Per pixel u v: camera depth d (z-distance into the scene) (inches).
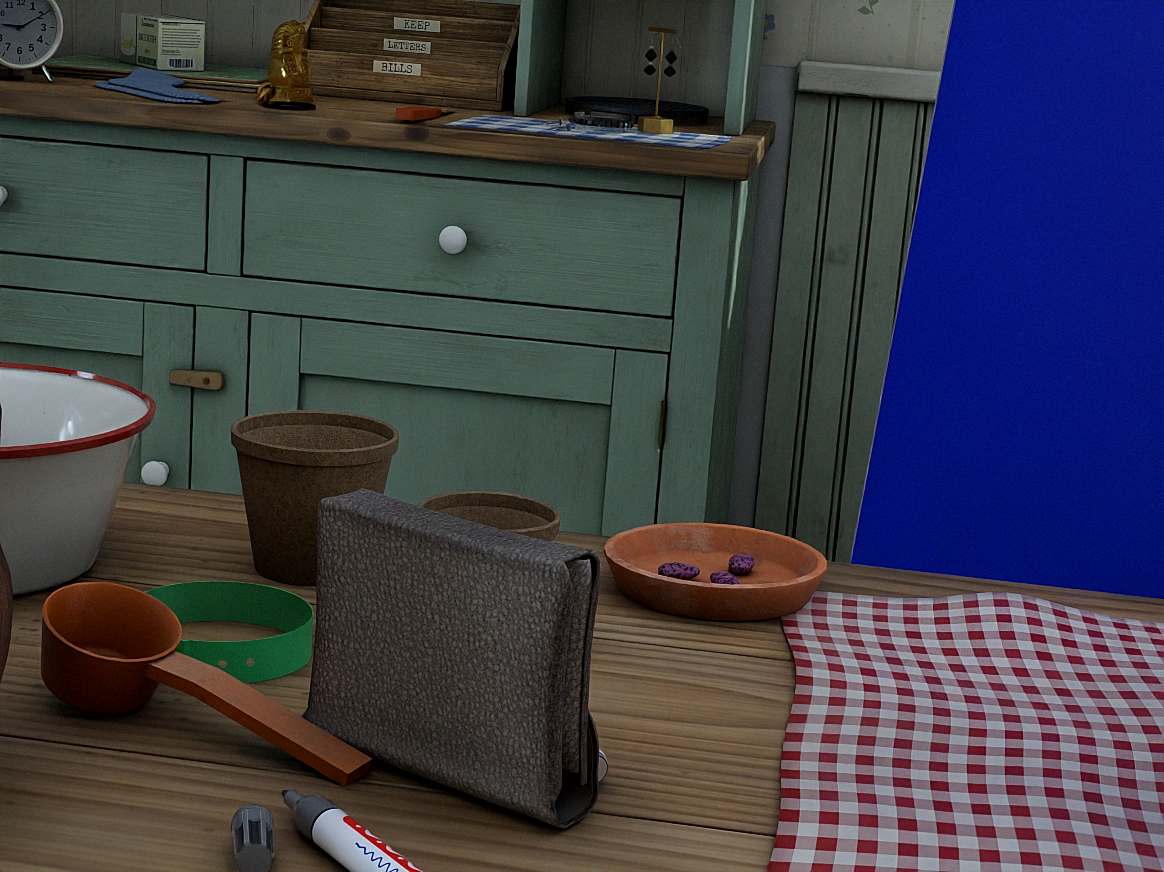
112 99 89.38
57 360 93.87
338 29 99.80
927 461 67.94
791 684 35.76
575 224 88.44
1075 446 62.83
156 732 31.61
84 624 33.03
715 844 29.11
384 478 39.37
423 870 27.62
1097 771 32.50
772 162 105.41
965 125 65.36
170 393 93.02
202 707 32.74
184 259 91.49
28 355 94.03
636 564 41.25
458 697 29.46
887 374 69.11
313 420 40.96
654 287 88.54
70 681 31.49
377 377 91.35
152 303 92.20
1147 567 61.01
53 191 91.71
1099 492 62.23
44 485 36.27
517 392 90.52
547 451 91.29
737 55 92.77
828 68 103.00
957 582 42.47
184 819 28.64
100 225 91.73
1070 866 28.98
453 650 29.37
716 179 87.09
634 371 89.50
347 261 90.36
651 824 29.61
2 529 36.22
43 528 36.76
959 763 32.60
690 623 38.61
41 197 91.86
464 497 37.90
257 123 88.59
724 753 32.45
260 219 90.54
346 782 30.10
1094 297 61.77
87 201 91.57
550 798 28.80
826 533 109.00
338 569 30.47
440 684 29.62
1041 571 64.35
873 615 39.68
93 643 33.22
